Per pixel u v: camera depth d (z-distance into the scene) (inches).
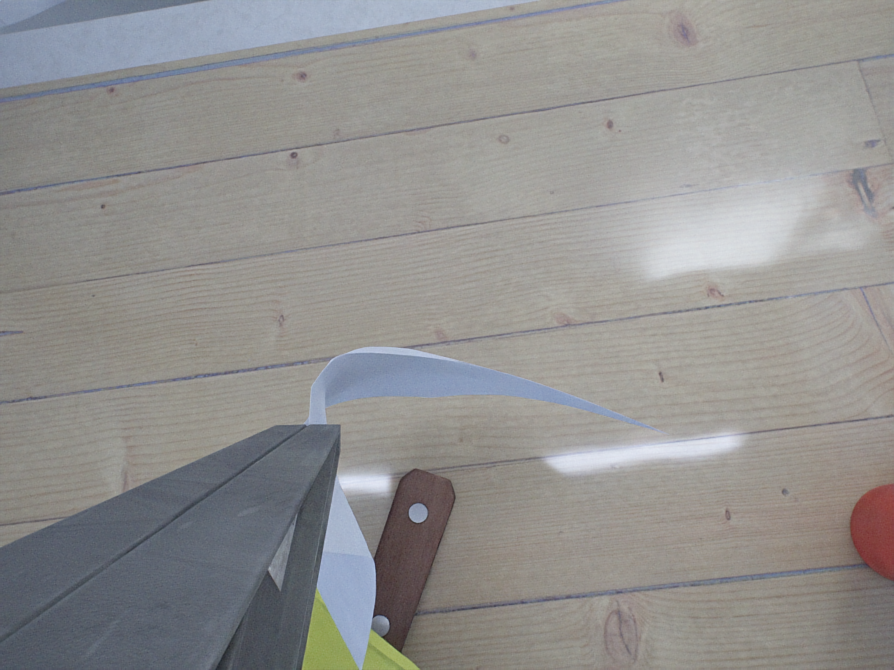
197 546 2.90
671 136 18.51
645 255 17.68
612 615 15.46
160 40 21.11
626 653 15.22
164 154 19.95
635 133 18.64
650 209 18.00
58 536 3.08
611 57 19.35
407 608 15.55
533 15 19.99
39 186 20.07
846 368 16.42
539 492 16.34
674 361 16.86
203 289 18.66
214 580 2.55
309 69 20.25
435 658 15.58
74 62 21.21
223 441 17.45
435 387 13.40
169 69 20.75
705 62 19.01
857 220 17.37
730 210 17.78
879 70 18.43
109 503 3.55
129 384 18.12
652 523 15.90
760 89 18.62
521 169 18.69
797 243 17.36
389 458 16.91
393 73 19.93
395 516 16.22
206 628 2.19
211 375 17.96
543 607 15.65
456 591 15.92
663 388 16.71
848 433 16.01
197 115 20.20
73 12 26.43
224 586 2.50
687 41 19.25
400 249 18.40
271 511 3.34
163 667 1.97
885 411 16.07
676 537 15.77
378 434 17.10
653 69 19.12
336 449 5.64
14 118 20.82
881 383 16.24
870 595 15.06
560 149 18.73
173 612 2.30
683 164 18.25
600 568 15.75
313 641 13.14
